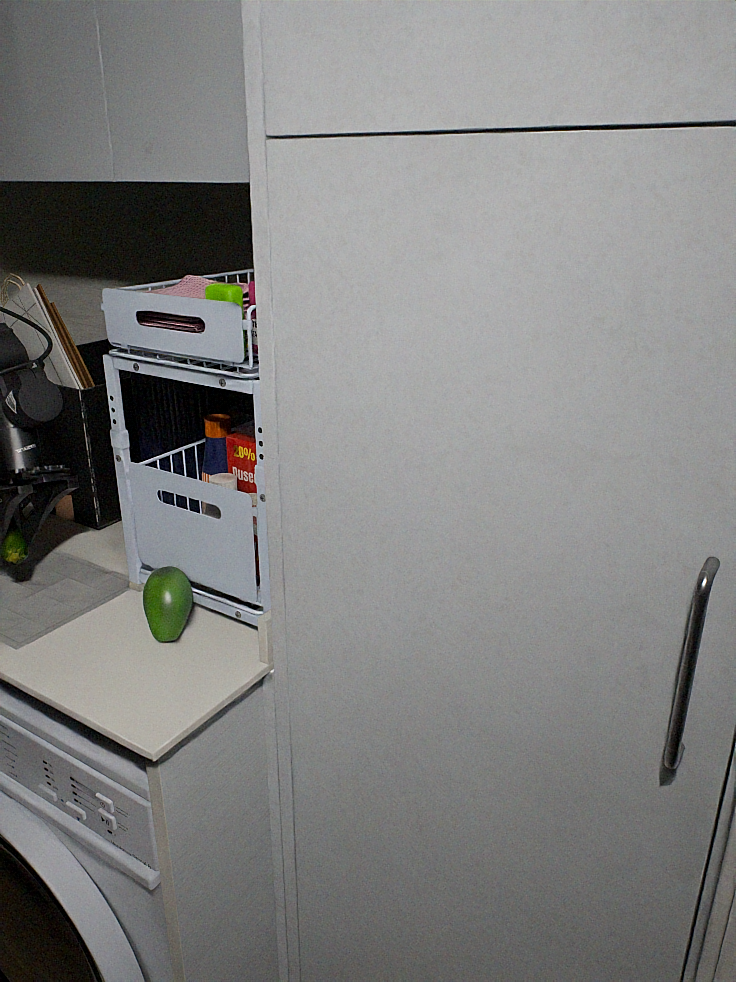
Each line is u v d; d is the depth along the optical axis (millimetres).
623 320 595
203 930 976
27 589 1120
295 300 759
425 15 605
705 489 601
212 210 1394
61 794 985
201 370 901
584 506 661
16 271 1757
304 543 856
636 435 617
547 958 851
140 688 907
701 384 579
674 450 605
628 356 601
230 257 1405
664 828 717
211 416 1067
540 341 636
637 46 533
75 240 1617
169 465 1276
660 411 601
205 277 1096
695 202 543
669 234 559
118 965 994
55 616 1052
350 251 708
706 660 644
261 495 916
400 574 795
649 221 563
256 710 975
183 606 992
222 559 993
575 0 545
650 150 548
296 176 714
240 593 994
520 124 591
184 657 965
